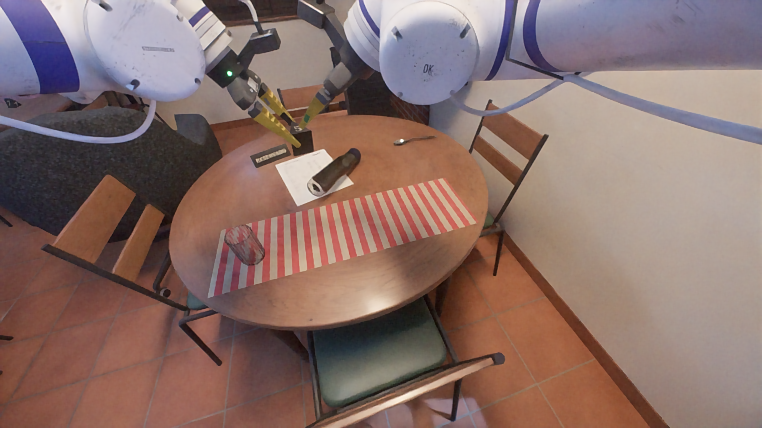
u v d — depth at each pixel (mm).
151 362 1226
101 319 1389
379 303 600
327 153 1072
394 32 233
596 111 903
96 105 1795
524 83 1177
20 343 1310
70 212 1012
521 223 1442
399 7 232
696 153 680
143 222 904
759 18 85
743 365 688
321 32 2616
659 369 908
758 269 621
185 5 359
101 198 795
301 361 1207
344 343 803
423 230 751
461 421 1027
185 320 904
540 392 1083
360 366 755
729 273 674
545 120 1118
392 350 783
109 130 928
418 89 278
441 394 1094
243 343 1274
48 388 1160
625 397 1056
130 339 1307
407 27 224
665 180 760
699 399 809
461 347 1222
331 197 873
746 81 568
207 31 383
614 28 141
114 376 1188
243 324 1342
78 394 1140
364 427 1026
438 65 253
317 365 770
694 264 742
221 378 1168
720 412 762
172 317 1383
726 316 700
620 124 840
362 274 656
